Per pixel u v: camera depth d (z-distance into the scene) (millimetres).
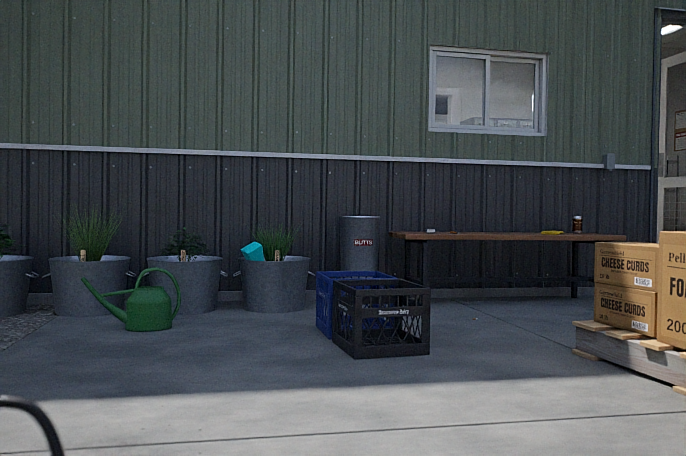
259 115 3810
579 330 2485
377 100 3963
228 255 3789
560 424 1655
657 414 1751
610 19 4300
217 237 3755
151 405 1760
